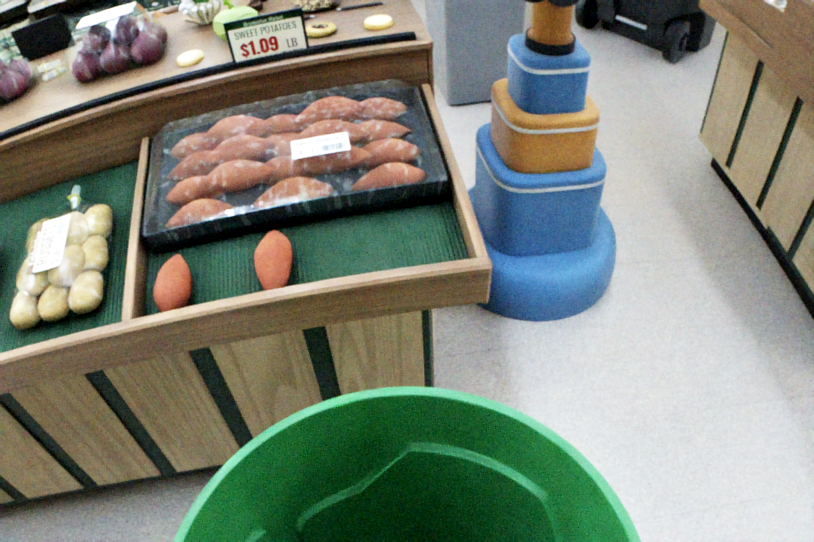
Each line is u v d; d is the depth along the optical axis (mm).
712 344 1758
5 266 1151
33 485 1602
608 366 1765
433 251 1024
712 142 1987
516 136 1442
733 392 1675
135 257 1031
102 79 1142
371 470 1044
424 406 885
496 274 1771
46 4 2896
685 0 2216
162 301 994
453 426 912
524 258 1753
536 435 824
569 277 1725
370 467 1035
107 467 1568
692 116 2315
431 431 938
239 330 1011
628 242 1983
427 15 2306
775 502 1510
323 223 1073
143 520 1731
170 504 1743
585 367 1773
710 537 1498
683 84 2447
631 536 734
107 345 992
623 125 2305
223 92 1101
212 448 1548
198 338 1015
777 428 1605
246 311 967
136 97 1067
